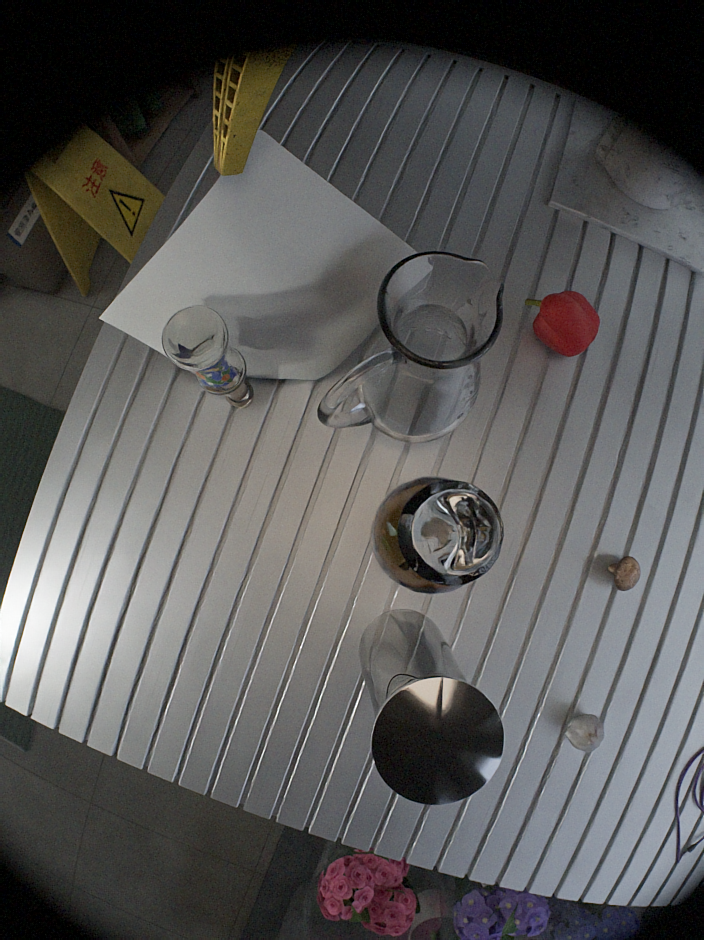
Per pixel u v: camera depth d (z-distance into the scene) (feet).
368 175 2.007
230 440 1.917
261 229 1.098
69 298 4.459
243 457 1.914
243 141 0.818
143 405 1.922
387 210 2.000
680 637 1.889
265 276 1.269
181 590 1.892
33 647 1.881
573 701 1.917
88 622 1.925
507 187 1.967
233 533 1.902
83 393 1.924
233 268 1.213
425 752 0.999
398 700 1.003
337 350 1.714
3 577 4.326
